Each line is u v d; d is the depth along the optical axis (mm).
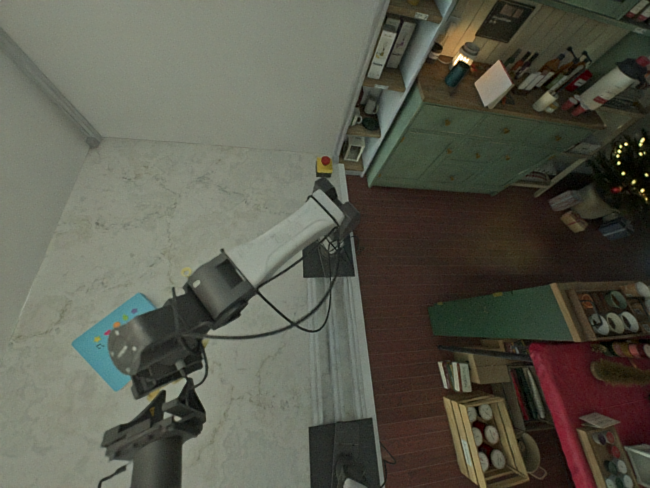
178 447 297
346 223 353
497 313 1105
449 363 1440
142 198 798
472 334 1249
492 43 1330
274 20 568
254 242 303
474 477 1189
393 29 1057
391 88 1254
